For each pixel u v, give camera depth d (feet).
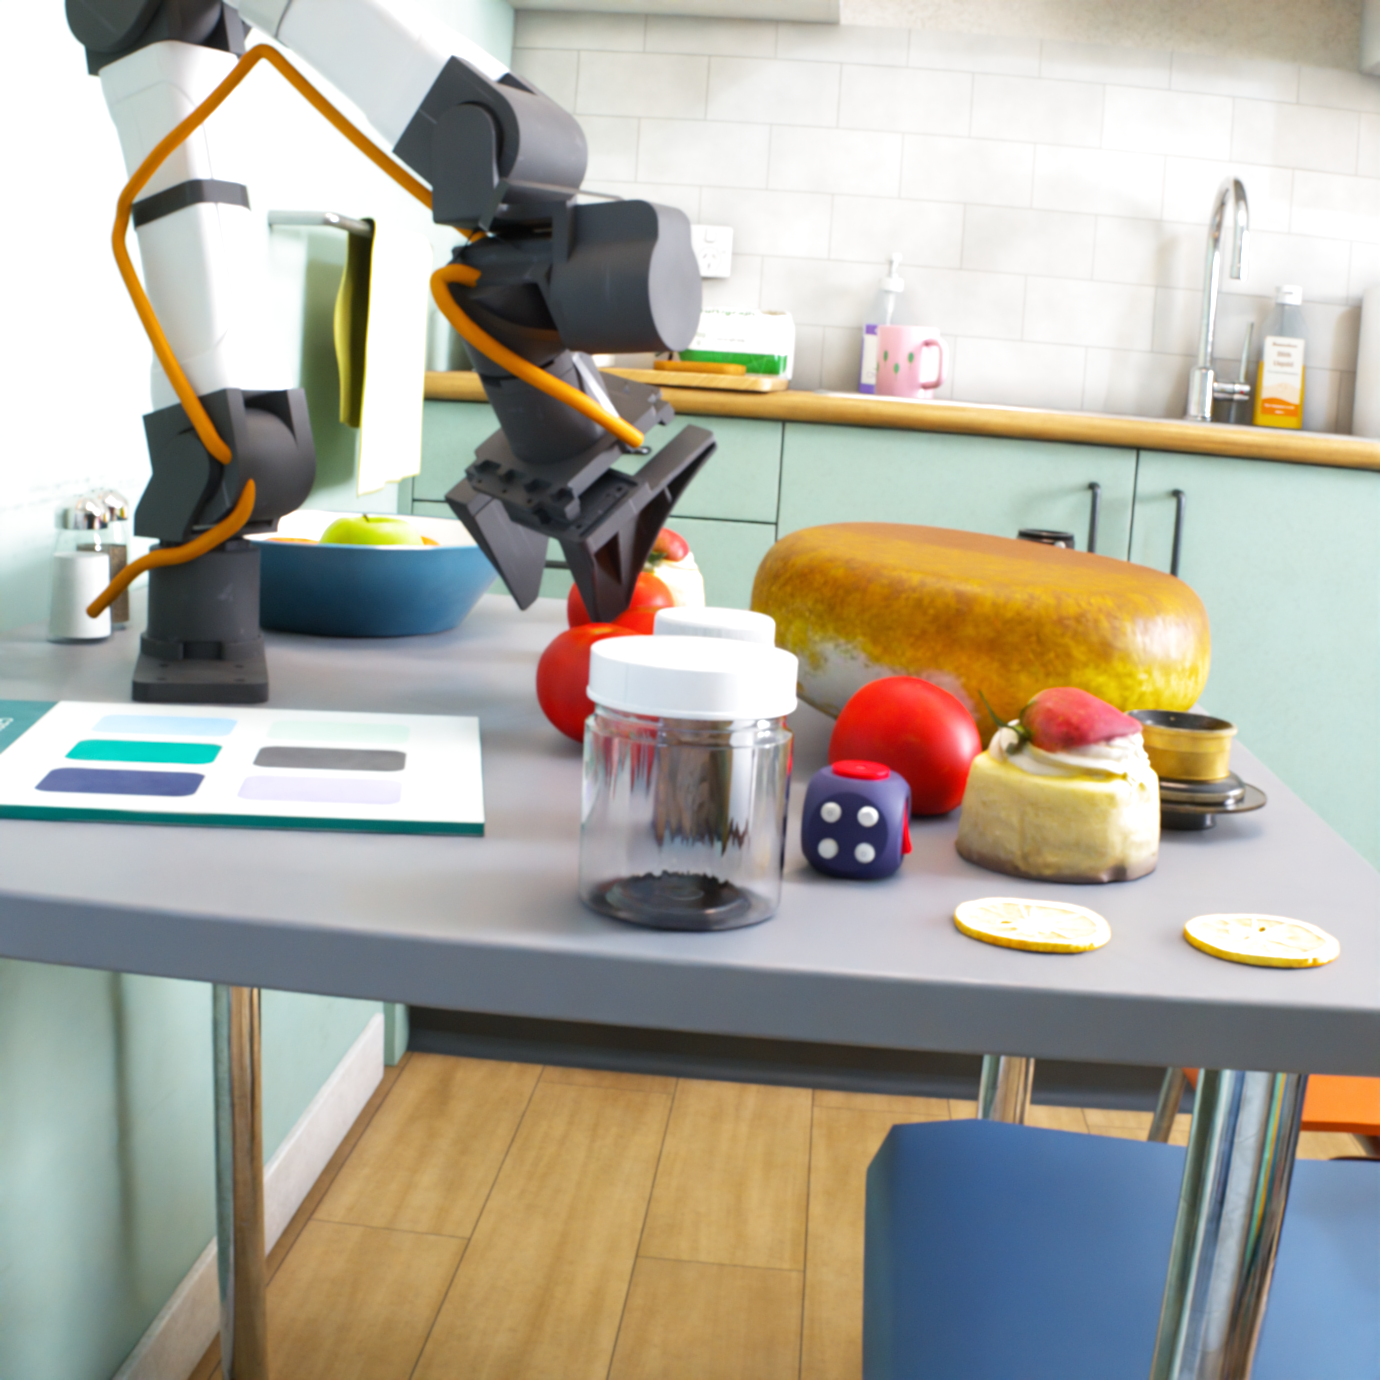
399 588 3.583
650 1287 5.872
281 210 5.215
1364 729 7.049
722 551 7.120
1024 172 8.555
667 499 3.004
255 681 2.935
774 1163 6.914
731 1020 1.805
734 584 7.139
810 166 8.629
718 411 6.973
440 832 2.193
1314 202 8.465
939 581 2.598
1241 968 1.860
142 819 2.139
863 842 2.098
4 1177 3.833
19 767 2.298
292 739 2.584
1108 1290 3.032
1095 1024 1.778
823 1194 6.663
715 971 1.797
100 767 2.332
